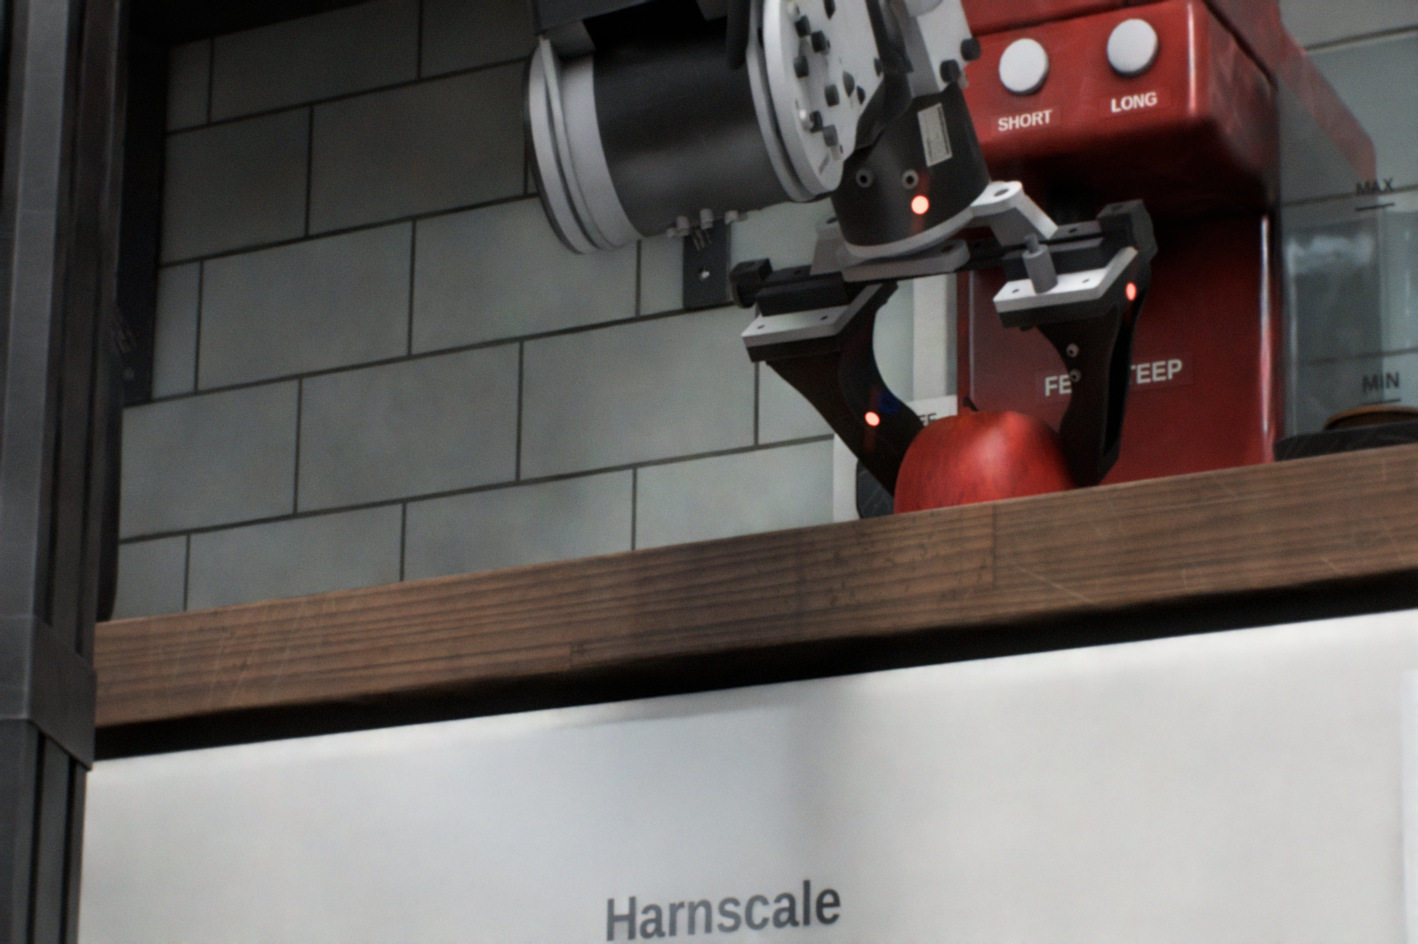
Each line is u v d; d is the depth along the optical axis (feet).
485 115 6.920
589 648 4.168
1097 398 4.249
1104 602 3.877
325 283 7.014
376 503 6.844
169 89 7.307
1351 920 3.653
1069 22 4.811
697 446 6.536
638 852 4.060
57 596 3.278
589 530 6.606
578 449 6.655
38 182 3.298
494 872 4.143
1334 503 3.776
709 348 6.569
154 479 7.108
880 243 4.243
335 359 6.963
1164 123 4.719
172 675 4.443
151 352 7.164
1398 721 3.675
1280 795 3.717
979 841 3.865
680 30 3.484
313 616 4.362
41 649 3.210
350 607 4.339
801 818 3.972
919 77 4.167
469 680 4.238
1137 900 3.766
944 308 6.298
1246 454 4.915
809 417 6.439
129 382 7.166
